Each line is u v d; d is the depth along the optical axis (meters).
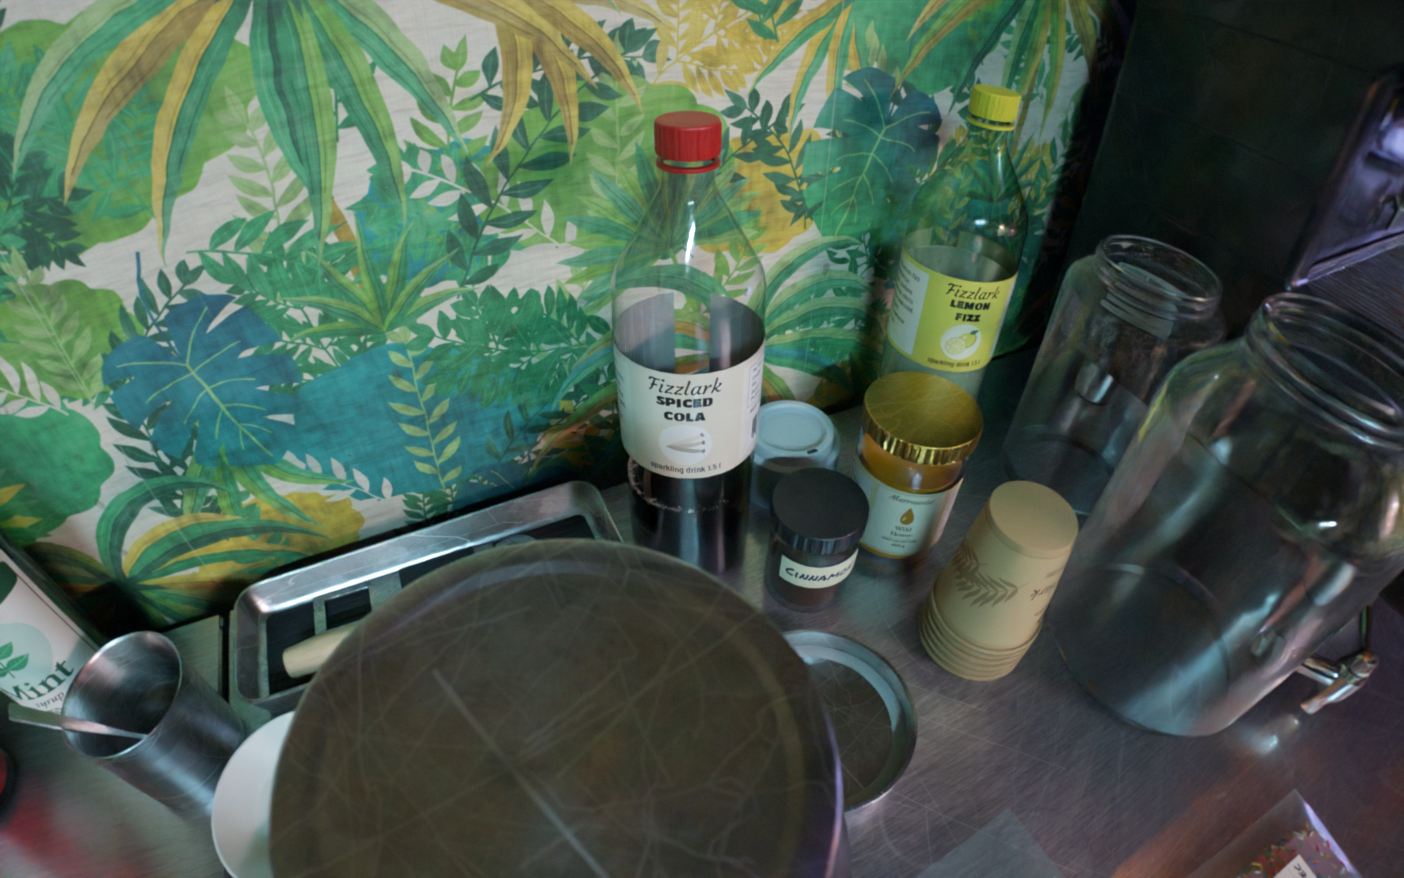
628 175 0.417
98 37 0.236
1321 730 0.369
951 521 0.530
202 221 0.315
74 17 0.225
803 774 0.125
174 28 0.251
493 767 0.127
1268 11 0.338
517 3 0.320
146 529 0.408
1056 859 0.333
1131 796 0.355
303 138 0.315
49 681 0.331
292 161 0.320
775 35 0.392
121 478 0.377
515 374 0.477
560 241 0.426
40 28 0.220
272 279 0.355
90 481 0.367
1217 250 0.440
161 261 0.316
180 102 0.273
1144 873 0.319
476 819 0.119
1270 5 0.335
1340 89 0.316
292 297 0.367
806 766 0.126
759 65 0.402
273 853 0.109
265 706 0.383
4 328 0.288
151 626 0.458
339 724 0.132
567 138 0.384
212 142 0.293
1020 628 0.387
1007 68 0.480
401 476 0.487
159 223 0.303
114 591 0.423
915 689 0.422
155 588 0.440
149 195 0.292
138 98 0.262
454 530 0.495
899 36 0.426
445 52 0.321
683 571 0.163
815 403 0.642
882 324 0.613
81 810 0.335
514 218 0.402
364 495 0.481
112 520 0.391
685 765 0.128
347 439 0.446
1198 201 0.442
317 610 0.454
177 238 0.313
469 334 0.440
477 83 0.340
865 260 0.552
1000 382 0.667
